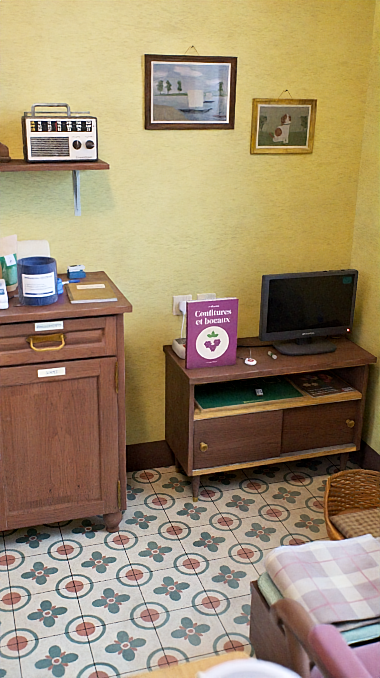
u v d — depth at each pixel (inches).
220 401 106.80
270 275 104.97
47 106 90.74
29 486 93.62
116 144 99.39
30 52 92.10
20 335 86.47
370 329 113.55
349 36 104.61
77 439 93.50
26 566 94.61
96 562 95.64
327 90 106.34
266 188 108.55
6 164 89.72
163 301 109.50
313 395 109.84
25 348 87.44
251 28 99.82
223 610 87.38
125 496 99.62
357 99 108.30
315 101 105.58
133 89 97.63
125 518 105.35
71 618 85.64
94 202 101.14
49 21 91.58
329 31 103.43
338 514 106.44
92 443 94.51
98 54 94.73
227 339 102.77
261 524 104.51
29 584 91.26
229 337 102.76
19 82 92.88
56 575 93.00
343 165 111.26
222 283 111.58
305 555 74.39
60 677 77.18
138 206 103.31
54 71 93.75
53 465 93.68
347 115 108.67
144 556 97.02
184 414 105.02
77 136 91.96
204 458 106.25
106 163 92.72
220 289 111.82
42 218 99.63
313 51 103.68
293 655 52.43
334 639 48.53
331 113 107.75
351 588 70.52
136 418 114.85
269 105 103.96
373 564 73.65
